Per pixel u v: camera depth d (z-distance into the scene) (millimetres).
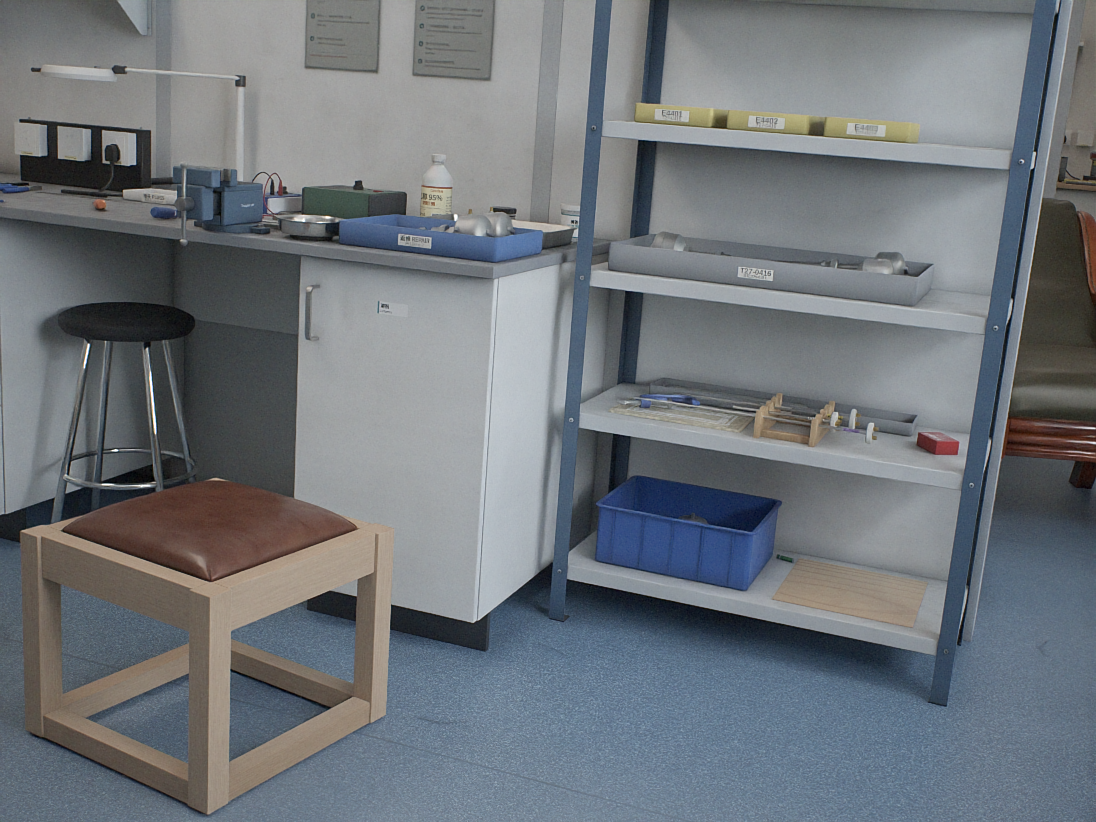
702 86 3053
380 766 2303
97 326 3025
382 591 2395
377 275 2655
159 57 3587
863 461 2681
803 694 2721
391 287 2648
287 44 3436
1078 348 4167
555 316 2902
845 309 2635
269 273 3531
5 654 2632
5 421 3137
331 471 2787
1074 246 4563
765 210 3054
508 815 2176
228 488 2410
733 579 2894
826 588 2946
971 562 3031
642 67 3097
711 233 3112
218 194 2717
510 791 2252
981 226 2885
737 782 2340
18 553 3183
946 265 2928
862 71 2914
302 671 2540
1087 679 2906
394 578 2781
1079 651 3063
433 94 3309
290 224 2696
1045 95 2782
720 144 2664
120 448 3405
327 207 3159
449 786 2254
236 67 3506
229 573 2103
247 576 2104
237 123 3471
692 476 3249
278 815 2125
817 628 2787
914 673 2869
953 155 2503
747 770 2386
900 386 3017
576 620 3025
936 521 3046
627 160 3154
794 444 2754
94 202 3012
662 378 3198
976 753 2518
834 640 3020
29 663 2282
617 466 3314
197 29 3528
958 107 2855
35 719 2300
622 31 3098
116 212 2989
